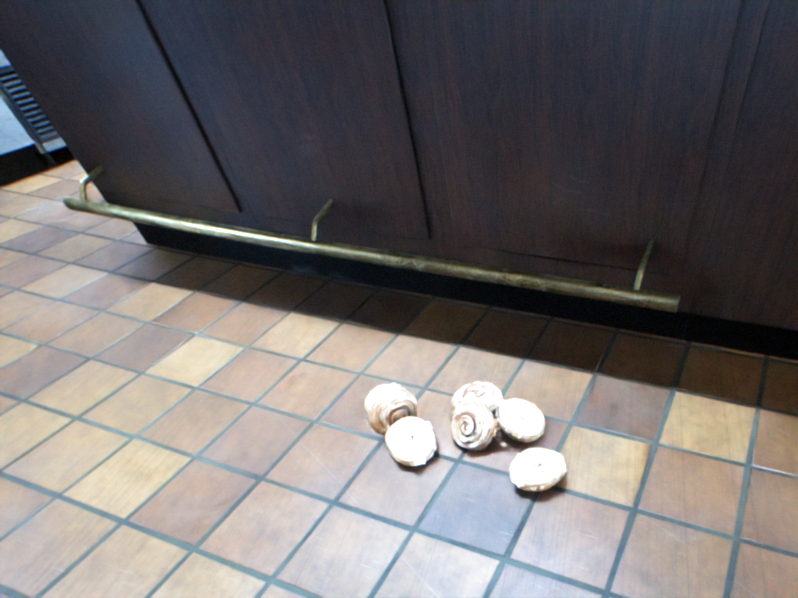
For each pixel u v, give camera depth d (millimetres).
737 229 1009
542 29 884
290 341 1382
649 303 1055
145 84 1282
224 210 1509
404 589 868
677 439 1062
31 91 1461
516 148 1044
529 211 1135
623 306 1279
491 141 1053
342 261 1530
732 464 1010
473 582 870
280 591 879
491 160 1082
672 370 1212
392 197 1243
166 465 1097
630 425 1097
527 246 1203
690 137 916
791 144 878
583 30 863
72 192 2180
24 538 986
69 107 1436
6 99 2178
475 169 1110
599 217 1085
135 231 1906
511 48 921
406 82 1042
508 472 1029
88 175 1539
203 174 1424
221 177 1407
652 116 914
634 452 1045
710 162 941
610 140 968
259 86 1165
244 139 1285
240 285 1602
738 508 941
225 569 914
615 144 969
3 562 952
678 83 866
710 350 1257
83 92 1378
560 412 1137
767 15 778
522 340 1325
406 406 1061
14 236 1907
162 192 1541
